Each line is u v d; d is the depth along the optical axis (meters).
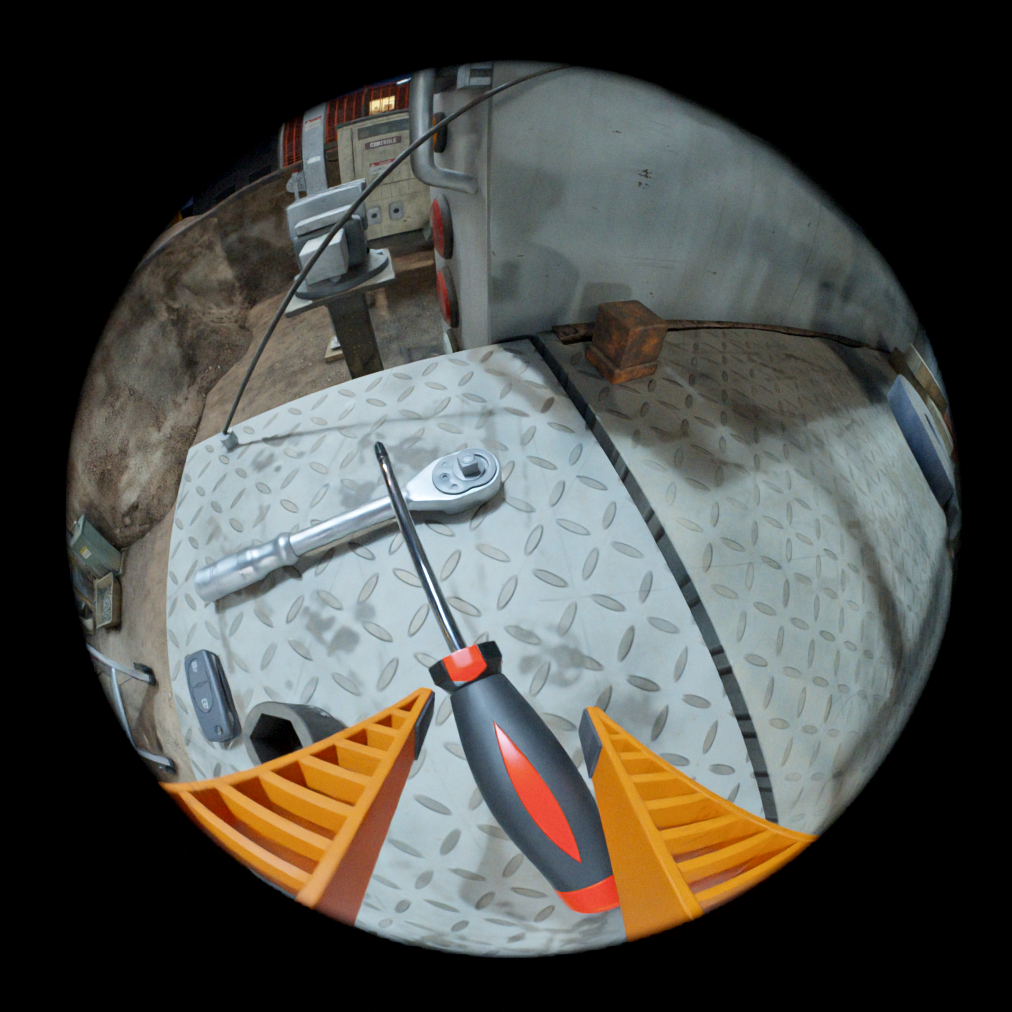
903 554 0.238
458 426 0.296
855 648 0.192
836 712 0.166
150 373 1.121
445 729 0.181
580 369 0.341
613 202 0.248
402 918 0.093
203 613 0.201
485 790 0.077
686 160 0.196
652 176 0.220
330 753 0.059
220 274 1.830
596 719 0.094
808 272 0.351
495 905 0.112
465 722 0.089
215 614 0.202
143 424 1.068
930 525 0.263
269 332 0.223
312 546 0.220
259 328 1.984
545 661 0.205
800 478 0.285
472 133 0.189
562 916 0.103
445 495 0.237
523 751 0.081
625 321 0.278
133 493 0.996
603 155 0.197
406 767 0.070
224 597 0.210
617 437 0.295
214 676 0.165
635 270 0.329
